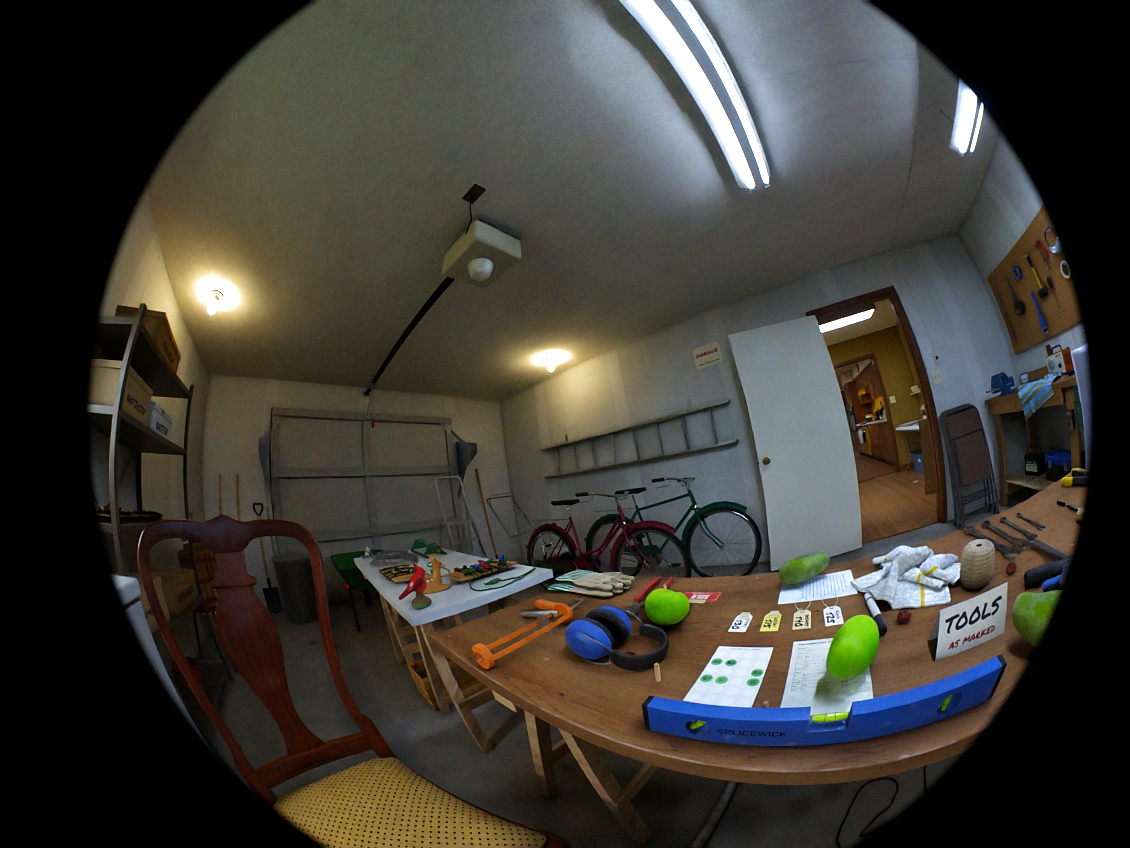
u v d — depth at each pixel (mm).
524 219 1388
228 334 1155
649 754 203
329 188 749
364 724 309
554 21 366
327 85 292
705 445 2729
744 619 471
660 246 1769
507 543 4137
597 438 3504
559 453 3858
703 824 242
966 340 1096
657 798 394
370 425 2994
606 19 369
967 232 783
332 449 2555
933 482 1839
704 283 2258
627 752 220
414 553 1586
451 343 2585
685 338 2889
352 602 1597
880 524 1910
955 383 1215
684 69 532
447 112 662
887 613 268
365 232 1107
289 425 2175
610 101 751
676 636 483
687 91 684
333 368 2353
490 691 841
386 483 3001
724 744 184
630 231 1606
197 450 1124
